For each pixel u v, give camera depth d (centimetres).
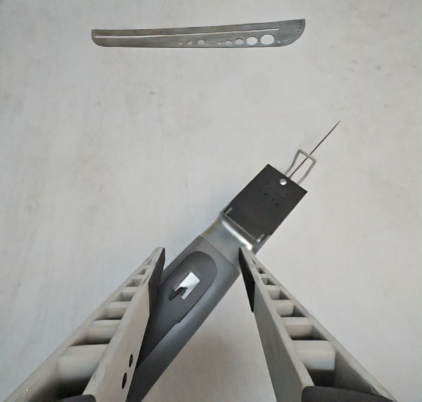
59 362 7.0
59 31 33.3
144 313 10.5
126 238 24.2
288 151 25.6
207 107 28.1
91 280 23.2
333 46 29.1
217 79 29.1
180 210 24.6
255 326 20.9
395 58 27.7
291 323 8.3
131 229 24.4
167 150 26.8
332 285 21.4
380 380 19.3
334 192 23.8
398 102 26.1
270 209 18.0
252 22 31.3
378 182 23.8
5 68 31.9
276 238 22.9
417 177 23.6
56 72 31.4
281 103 27.4
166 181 25.7
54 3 34.6
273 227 17.3
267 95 27.9
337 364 7.3
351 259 21.9
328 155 25.0
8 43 33.0
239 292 21.8
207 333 21.0
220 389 19.8
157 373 13.4
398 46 28.1
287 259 22.3
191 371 20.3
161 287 14.0
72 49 32.4
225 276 15.5
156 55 31.0
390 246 21.9
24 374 21.5
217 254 16.0
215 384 19.9
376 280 21.2
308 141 25.7
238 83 28.7
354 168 24.4
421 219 22.4
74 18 33.8
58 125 29.0
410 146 24.6
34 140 28.6
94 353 7.1
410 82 26.7
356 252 22.0
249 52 29.9
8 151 28.4
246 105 27.7
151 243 23.8
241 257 14.4
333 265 21.8
